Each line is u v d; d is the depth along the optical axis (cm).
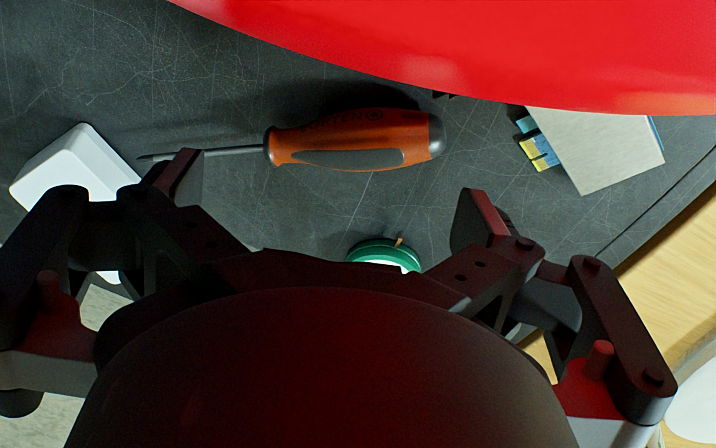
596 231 28.4
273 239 31.7
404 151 22.7
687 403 38.1
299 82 23.8
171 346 5.7
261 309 6.0
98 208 13.4
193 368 5.2
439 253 31.0
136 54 23.3
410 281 10.5
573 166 23.9
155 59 23.4
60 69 24.1
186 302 10.0
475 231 16.6
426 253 31.1
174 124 26.1
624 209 27.0
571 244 29.4
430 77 5.3
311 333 5.6
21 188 27.4
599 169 23.9
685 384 36.3
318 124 23.5
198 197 17.9
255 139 26.4
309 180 28.0
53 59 23.7
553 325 14.6
